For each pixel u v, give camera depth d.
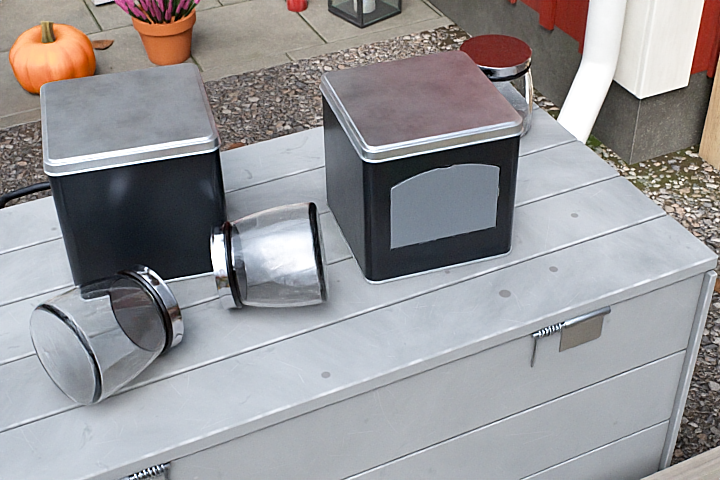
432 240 1.167
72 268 1.148
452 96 1.153
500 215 1.177
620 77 2.257
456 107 1.134
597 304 1.161
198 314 1.145
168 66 1.219
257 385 1.057
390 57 2.771
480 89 1.165
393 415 1.120
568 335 1.173
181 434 1.007
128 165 1.084
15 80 2.707
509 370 1.165
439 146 1.092
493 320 1.129
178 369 1.077
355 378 1.063
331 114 1.182
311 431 1.076
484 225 1.178
